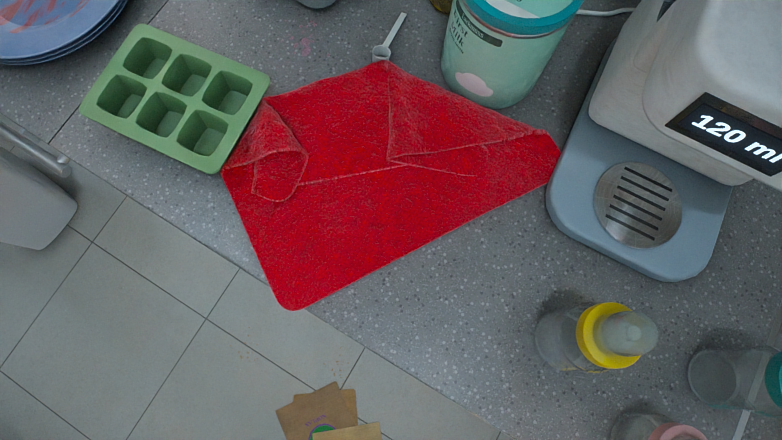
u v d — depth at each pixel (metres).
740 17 0.301
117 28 0.648
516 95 0.588
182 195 0.583
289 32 0.648
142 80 0.581
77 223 1.507
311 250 0.562
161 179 0.589
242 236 0.570
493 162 0.594
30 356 1.394
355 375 1.392
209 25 0.650
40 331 1.414
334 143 0.595
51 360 1.392
